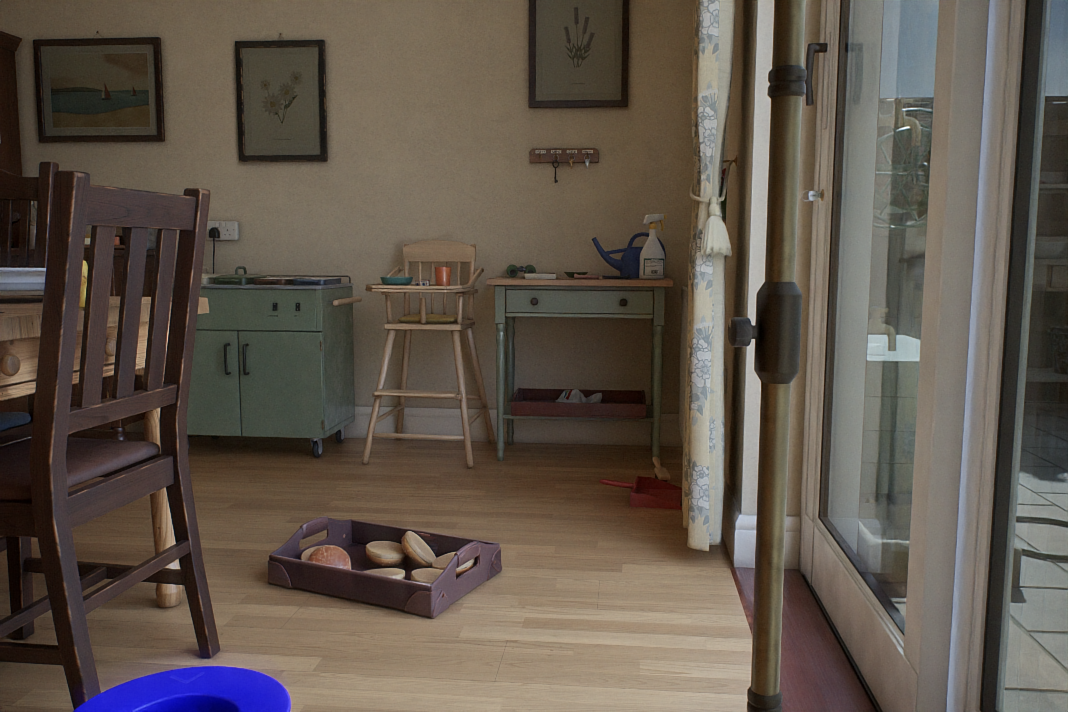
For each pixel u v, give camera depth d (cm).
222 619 210.9
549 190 398.6
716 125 245.7
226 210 414.5
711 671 185.9
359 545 261.1
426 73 398.2
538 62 391.7
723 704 172.3
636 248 381.2
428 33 396.1
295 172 409.2
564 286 362.9
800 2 71.4
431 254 393.4
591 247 399.6
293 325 365.4
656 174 393.2
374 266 410.5
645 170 393.4
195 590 189.0
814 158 234.5
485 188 401.4
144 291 399.8
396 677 182.5
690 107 388.5
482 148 399.5
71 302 146.1
